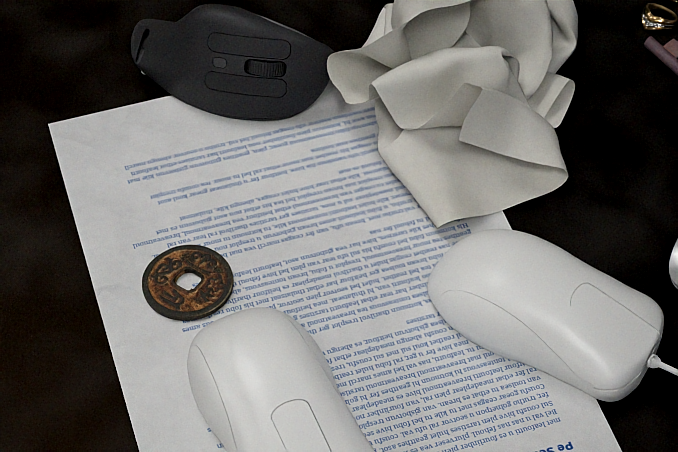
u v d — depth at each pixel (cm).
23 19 92.6
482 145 82.3
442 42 87.0
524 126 82.8
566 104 86.8
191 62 85.8
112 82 89.4
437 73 82.7
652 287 80.2
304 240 82.2
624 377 74.6
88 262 81.4
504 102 82.0
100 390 76.6
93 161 85.7
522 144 82.9
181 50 86.3
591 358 74.7
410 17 82.3
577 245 81.9
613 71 89.7
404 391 76.4
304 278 80.7
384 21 90.2
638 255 81.5
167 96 88.7
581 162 85.4
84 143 86.5
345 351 77.9
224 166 85.4
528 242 77.5
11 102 88.5
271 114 86.8
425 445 74.5
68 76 89.7
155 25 91.6
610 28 91.8
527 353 76.0
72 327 78.9
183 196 84.1
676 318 79.0
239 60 84.8
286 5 93.2
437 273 78.4
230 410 72.3
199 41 85.2
